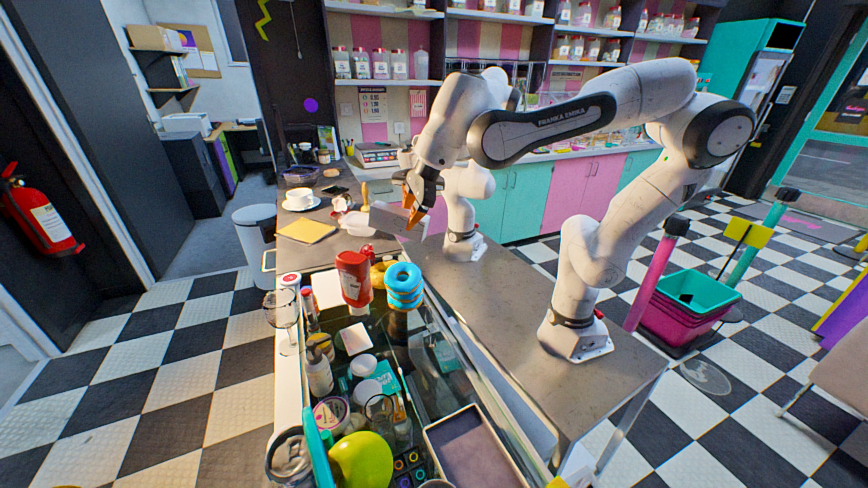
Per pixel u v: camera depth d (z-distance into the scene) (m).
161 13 3.723
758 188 4.235
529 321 1.008
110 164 2.039
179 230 2.826
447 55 2.361
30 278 1.669
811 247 3.120
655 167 0.658
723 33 3.098
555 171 2.672
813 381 1.391
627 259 0.674
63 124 1.749
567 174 2.752
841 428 1.509
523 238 2.907
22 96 1.578
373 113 2.331
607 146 2.804
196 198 3.196
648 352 0.909
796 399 1.468
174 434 1.403
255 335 1.923
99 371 1.674
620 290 2.420
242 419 1.470
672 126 0.578
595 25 2.777
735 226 1.840
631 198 0.674
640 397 0.965
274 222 2.035
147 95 3.242
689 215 3.748
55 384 1.601
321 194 1.488
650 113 0.548
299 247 1.055
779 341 1.996
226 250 2.777
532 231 2.914
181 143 2.943
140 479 1.250
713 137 0.518
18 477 1.245
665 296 1.833
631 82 0.526
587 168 2.826
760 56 2.933
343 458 0.408
